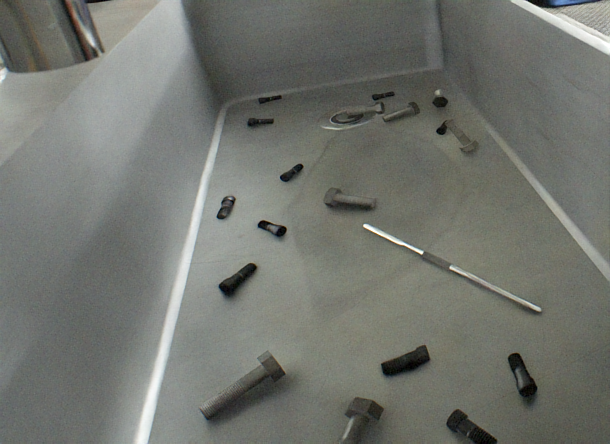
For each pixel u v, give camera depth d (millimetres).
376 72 830
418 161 588
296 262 445
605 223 414
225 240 477
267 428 313
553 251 441
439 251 449
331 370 347
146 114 475
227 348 367
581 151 434
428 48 845
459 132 596
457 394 326
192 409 326
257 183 563
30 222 278
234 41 756
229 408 326
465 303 394
